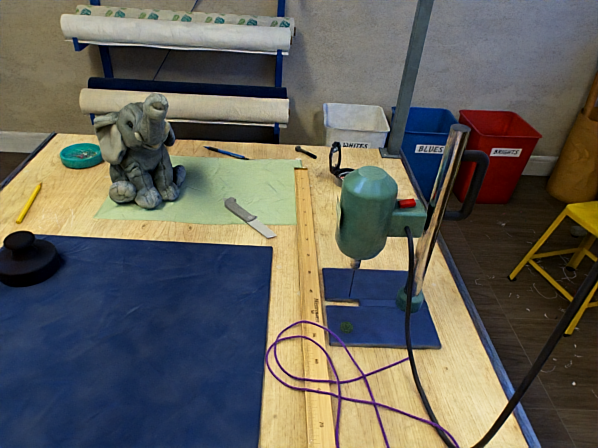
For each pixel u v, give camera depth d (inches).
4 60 103.40
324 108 104.22
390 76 105.83
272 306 30.42
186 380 25.15
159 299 30.01
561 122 113.03
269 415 24.03
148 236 35.86
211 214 38.73
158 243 34.76
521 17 98.49
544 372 69.40
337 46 101.74
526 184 117.03
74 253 33.31
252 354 26.80
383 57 103.24
